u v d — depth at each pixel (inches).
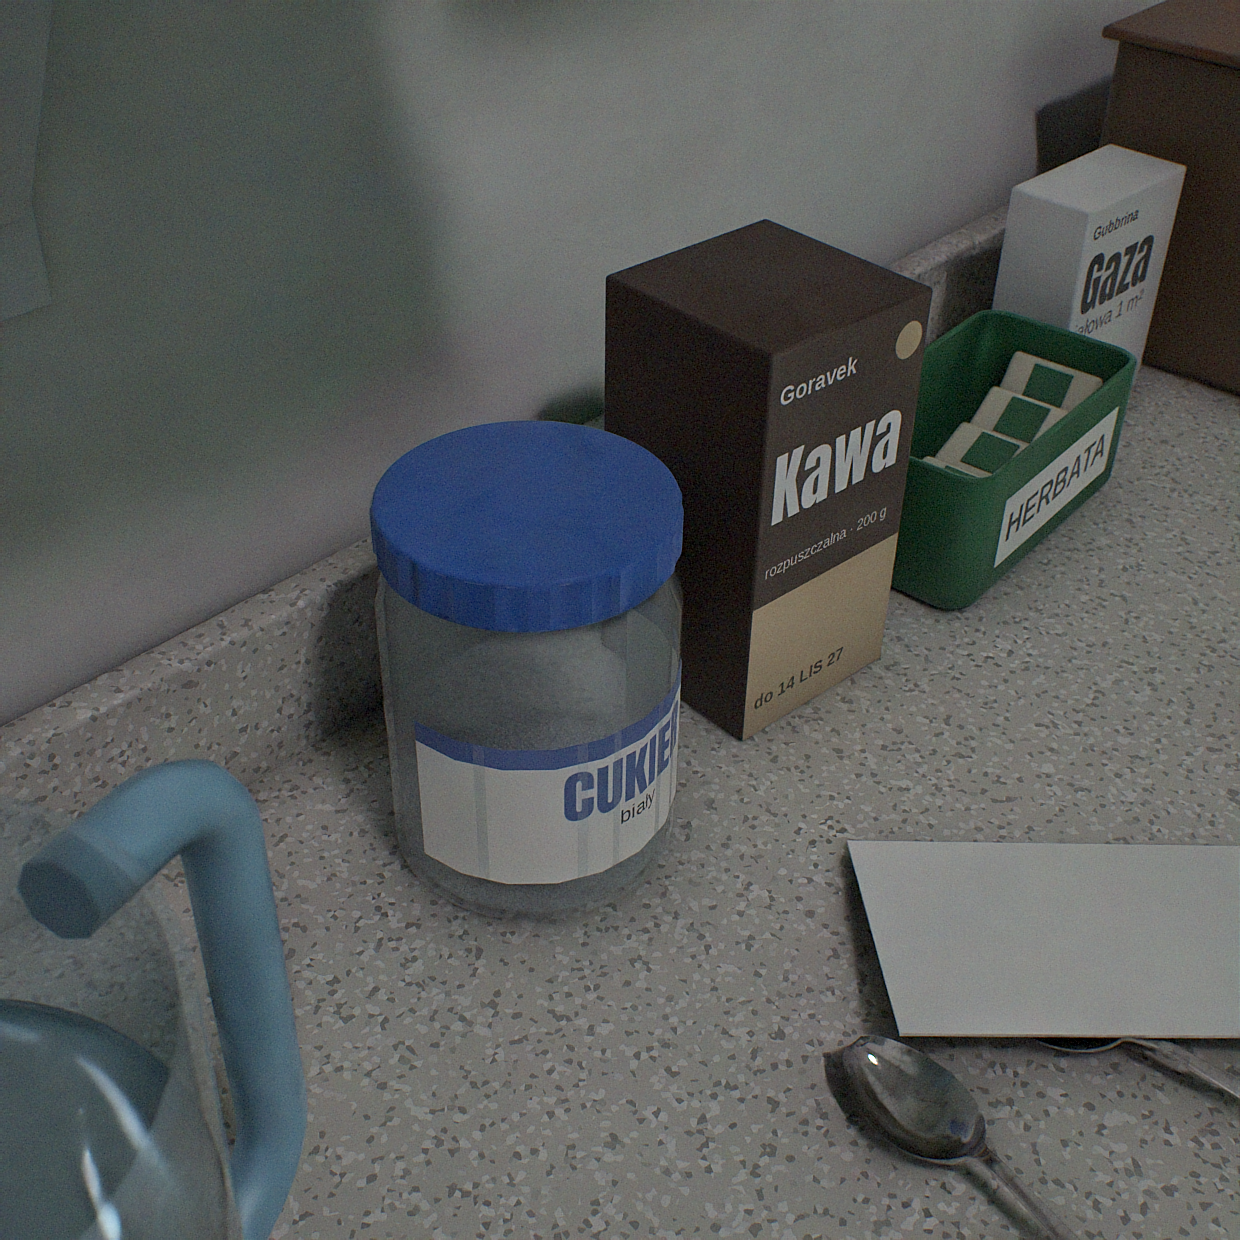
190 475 18.86
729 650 21.04
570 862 18.31
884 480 21.06
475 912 19.10
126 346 17.43
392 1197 15.96
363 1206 15.87
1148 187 27.04
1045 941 18.22
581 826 18.03
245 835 11.65
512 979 18.27
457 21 19.05
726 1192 16.06
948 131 28.80
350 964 18.41
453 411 21.89
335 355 19.81
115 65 15.94
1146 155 28.15
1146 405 29.68
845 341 19.01
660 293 19.51
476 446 18.15
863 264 20.30
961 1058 17.45
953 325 30.58
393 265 19.91
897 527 21.85
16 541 17.40
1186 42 27.56
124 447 17.97
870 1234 15.70
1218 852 19.89
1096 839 20.27
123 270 17.00
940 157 28.97
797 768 21.29
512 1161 16.32
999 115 29.98
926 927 18.34
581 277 22.75
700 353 19.11
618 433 21.02
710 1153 16.43
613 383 20.67
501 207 20.93
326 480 20.59
